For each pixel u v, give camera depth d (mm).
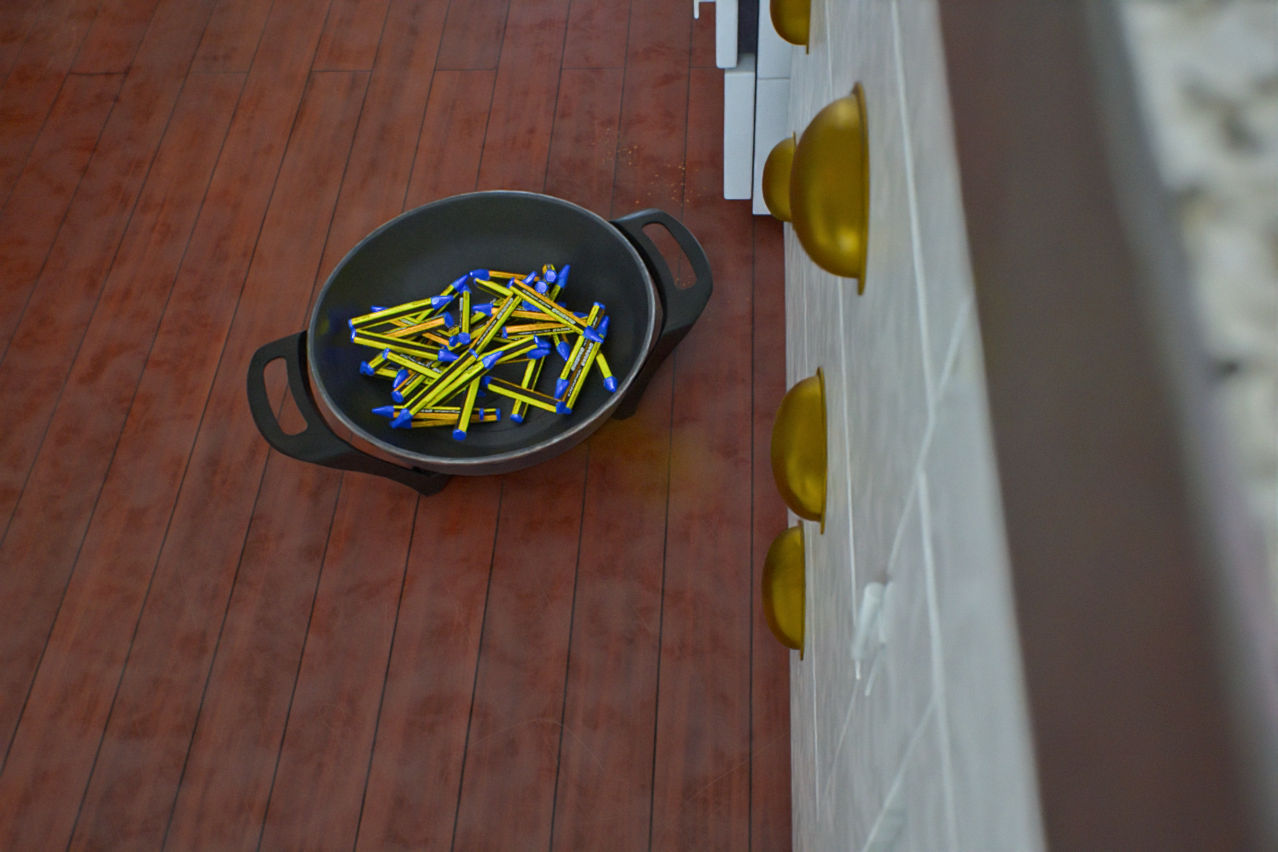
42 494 1165
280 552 1113
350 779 990
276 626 1071
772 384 1185
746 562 1078
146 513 1145
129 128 1453
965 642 227
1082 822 80
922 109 304
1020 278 100
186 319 1278
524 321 1197
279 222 1350
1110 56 80
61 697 1045
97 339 1270
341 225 1341
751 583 1067
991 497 207
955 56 132
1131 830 71
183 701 1037
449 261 1214
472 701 1021
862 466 429
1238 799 56
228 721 1024
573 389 1120
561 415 1131
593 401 1132
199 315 1280
